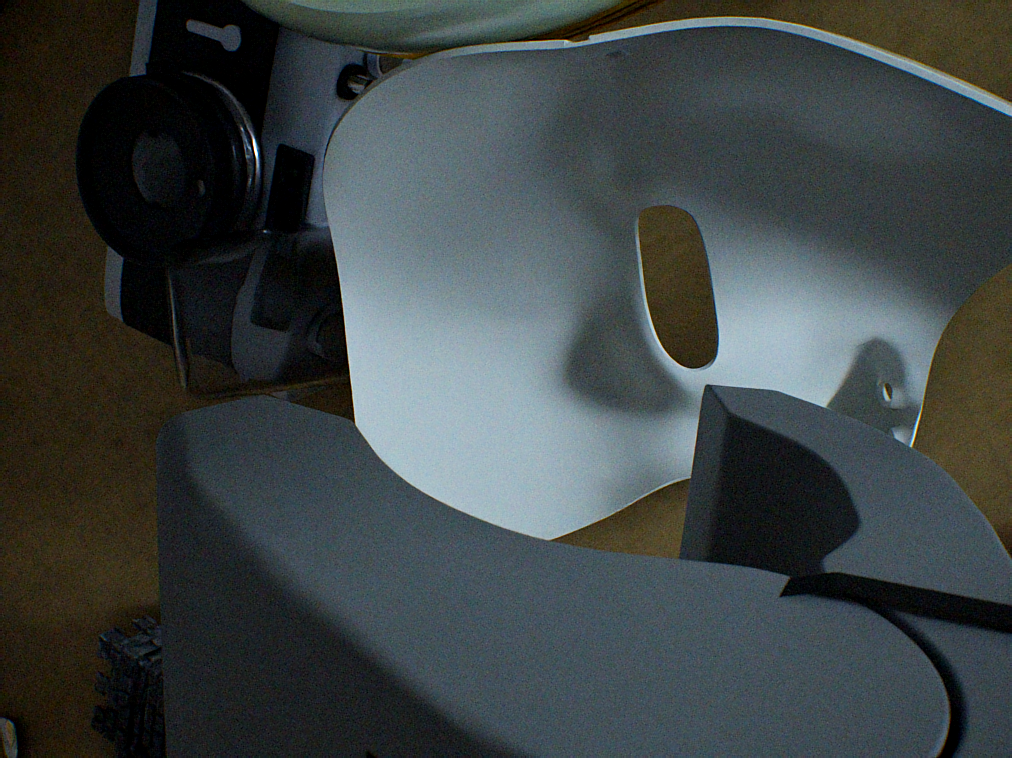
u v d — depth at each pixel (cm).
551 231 32.3
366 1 24.5
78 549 49.6
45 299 47.3
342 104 36.0
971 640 14.1
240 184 36.6
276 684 14.8
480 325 34.0
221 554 15.4
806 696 13.1
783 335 31.9
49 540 50.3
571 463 34.7
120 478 47.6
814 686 13.2
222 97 36.8
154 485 46.9
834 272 31.2
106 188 38.2
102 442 47.6
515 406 34.7
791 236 30.9
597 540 39.1
